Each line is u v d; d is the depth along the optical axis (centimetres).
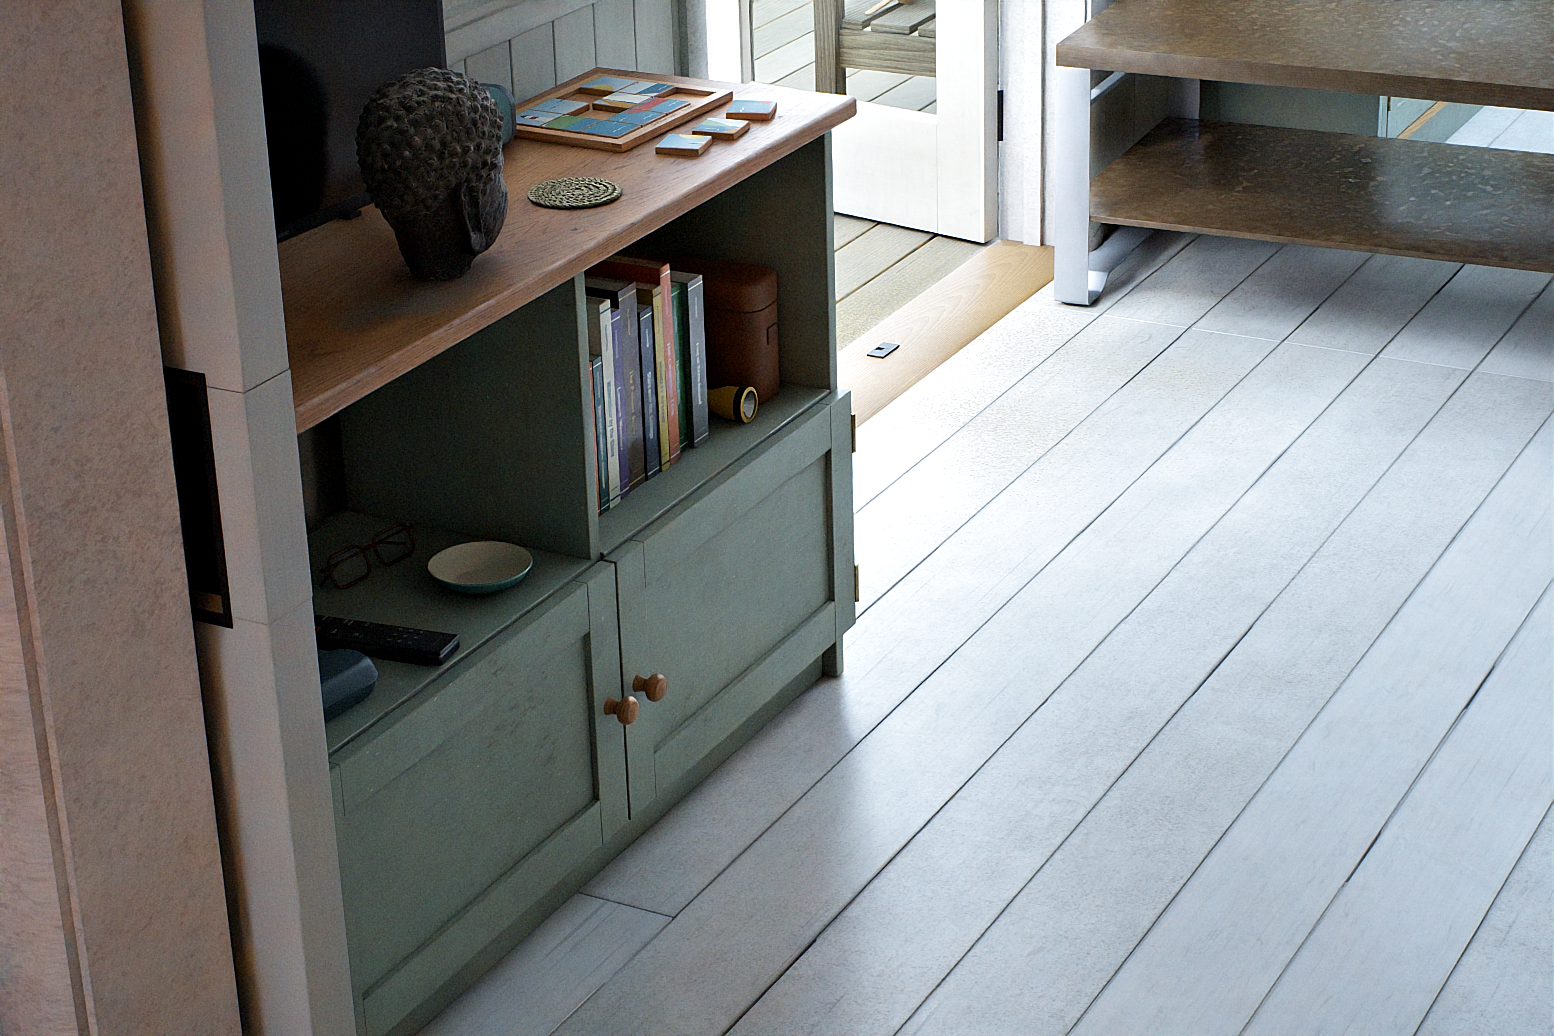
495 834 302.0
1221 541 406.0
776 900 323.1
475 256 289.6
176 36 156.5
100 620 161.4
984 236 522.4
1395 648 374.5
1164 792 342.5
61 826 162.1
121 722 164.4
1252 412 448.8
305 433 325.7
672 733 332.1
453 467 317.5
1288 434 440.4
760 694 348.7
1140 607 387.7
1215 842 331.7
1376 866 325.8
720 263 352.4
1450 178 499.2
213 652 172.0
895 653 377.5
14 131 149.0
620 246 301.5
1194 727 356.8
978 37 508.8
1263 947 311.4
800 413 350.2
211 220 160.0
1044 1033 298.0
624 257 330.1
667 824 339.1
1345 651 374.2
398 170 279.6
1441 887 321.3
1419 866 325.5
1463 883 321.9
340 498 333.6
